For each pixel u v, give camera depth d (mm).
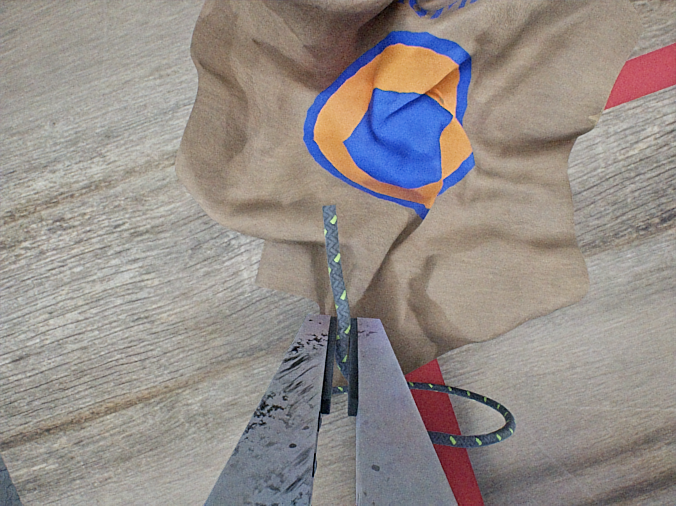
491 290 183
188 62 210
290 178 179
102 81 213
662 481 219
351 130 207
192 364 225
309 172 175
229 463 56
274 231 160
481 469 223
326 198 163
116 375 227
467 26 158
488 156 204
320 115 204
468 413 221
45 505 236
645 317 212
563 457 220
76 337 226
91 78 213
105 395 229
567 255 185
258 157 182
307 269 213
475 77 187
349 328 94
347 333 94
